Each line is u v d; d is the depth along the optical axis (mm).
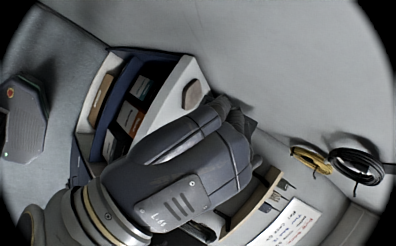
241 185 79
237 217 564
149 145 61
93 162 511
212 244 640
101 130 497
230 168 70
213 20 141
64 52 286
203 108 71
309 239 340
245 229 596
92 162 504
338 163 166
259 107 391
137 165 57
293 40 88
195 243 573
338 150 135
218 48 217
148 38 299
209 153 64
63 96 439
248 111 511
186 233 646
